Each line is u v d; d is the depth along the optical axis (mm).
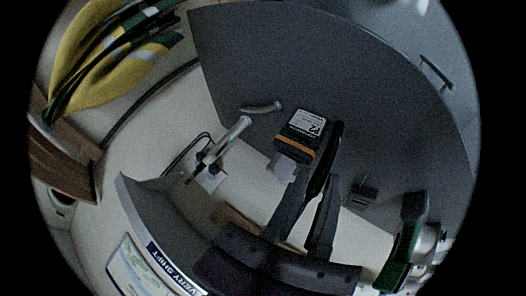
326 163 117
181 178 392
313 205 342
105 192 309
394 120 88
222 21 144
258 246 57
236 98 286
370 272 142
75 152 217
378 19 305
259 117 282
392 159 113
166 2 259
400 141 92
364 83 96
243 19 127
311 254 53
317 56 113
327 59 108
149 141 470
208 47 209
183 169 410
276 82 181
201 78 692
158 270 189
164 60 564
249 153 443
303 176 108
